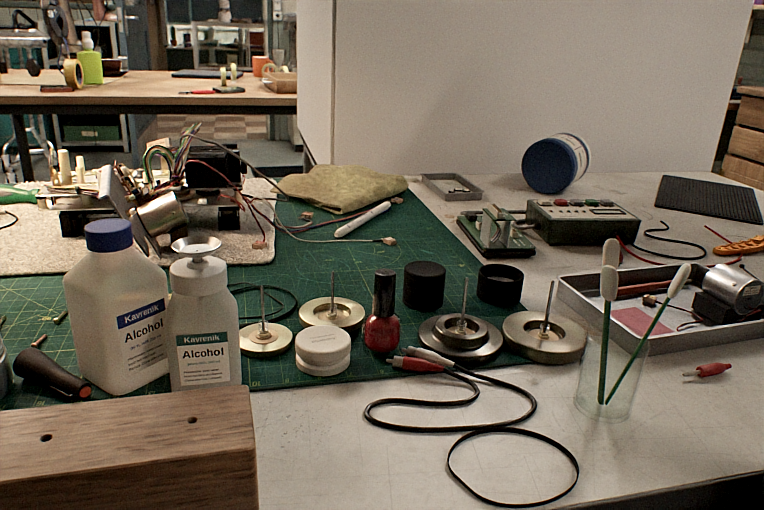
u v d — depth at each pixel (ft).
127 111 7.185
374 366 1.583
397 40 3.436
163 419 1.105
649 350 1.699
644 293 2.110
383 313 1.582
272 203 2.798
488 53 3.590
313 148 4.429
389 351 1.615
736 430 1.412
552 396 1.510
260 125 19.542
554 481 1.230
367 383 1.526
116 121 15.862
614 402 1.498
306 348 1.512
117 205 1.805
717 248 2.520
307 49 4.517
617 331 1.759
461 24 3.484
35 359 1.416
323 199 2.772
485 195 3.183
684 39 3.853
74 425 1.075
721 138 10.563
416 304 1.887
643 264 2.375
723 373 1.646
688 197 3.300
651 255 2.473
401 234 2.533
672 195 3.309
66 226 2.259
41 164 13.828
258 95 7.480
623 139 4.041
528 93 3.750
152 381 1.471
